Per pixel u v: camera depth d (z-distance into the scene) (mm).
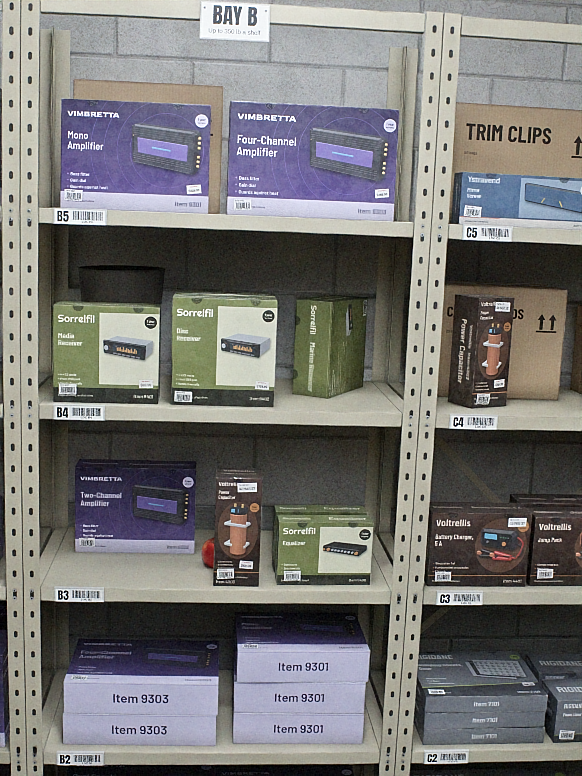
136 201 2152
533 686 2487
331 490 2767
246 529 2291
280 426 2722
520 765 2974
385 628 2856
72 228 2582
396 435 2753
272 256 2636
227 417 2216
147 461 2545
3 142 2069
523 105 2616
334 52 2553
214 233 2613
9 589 2247
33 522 2223
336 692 2402
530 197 2219
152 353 2208
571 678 2606
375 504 2756
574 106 2627
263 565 2463
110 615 2783
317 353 2386
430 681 2497
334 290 2666
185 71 2532
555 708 2459
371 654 2801
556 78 2610
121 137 2125
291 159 2152
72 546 2541
